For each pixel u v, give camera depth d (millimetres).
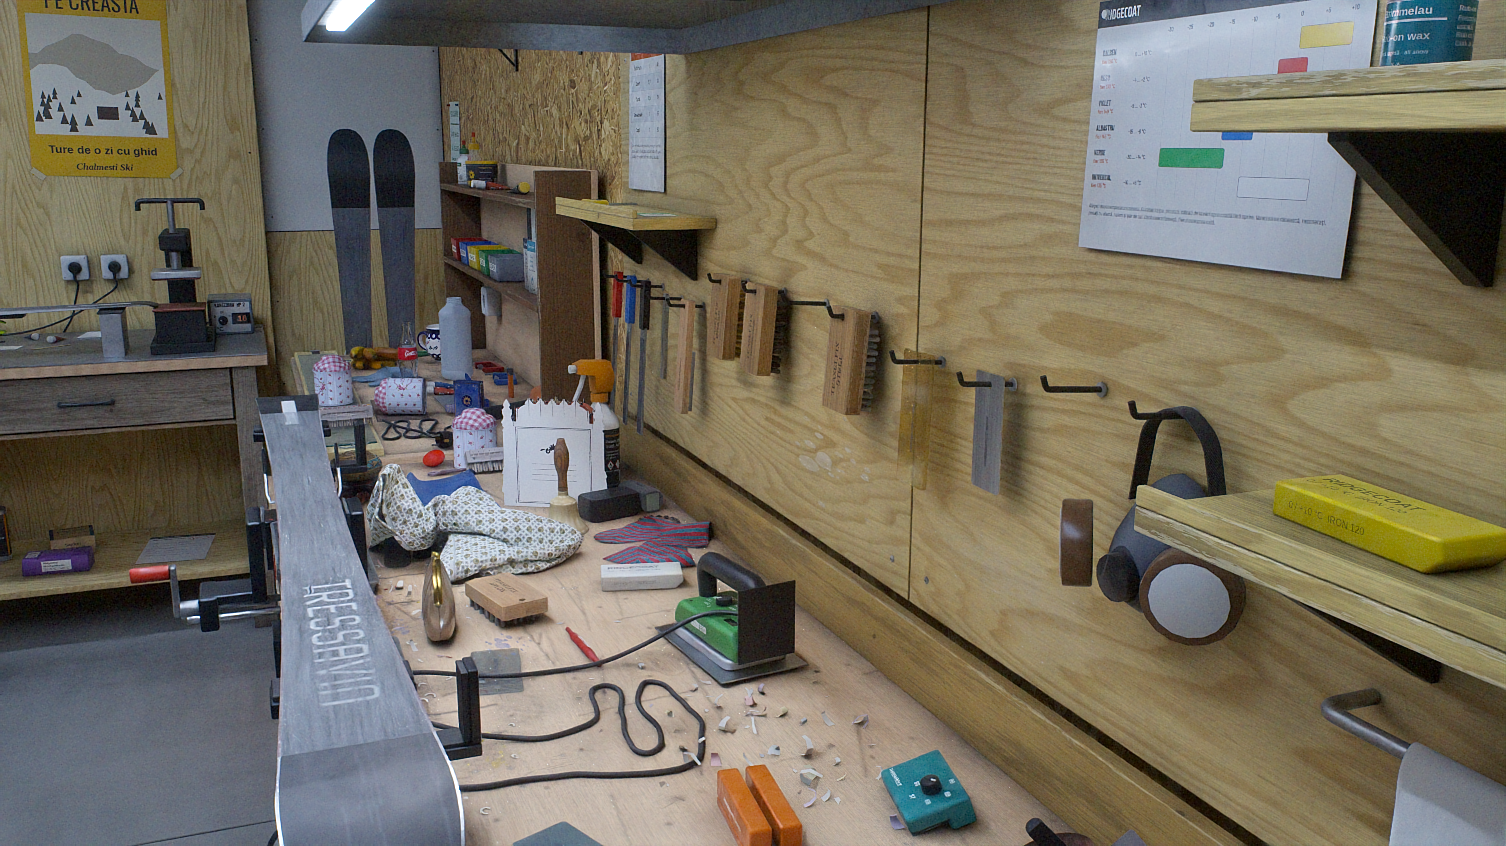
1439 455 812
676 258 2095
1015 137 1224
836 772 1299
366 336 3870
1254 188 935
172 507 4547
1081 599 1184
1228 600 935
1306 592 703
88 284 4296
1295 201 900
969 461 1351
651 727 1398
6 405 3667
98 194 4251
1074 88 1132
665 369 2203
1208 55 971
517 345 3518
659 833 1182
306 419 2122
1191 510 785
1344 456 883
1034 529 1247
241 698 3552
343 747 968
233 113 4353
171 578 1579
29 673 3712
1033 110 1193
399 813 885
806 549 1731
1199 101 780
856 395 1497
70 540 4135
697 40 2013
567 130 2947
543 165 3206
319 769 933
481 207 3870
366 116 4592
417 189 4712
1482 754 800
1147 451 1057
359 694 1065
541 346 2681
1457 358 794
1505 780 786
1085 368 1150
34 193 4180
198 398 3858
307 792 900
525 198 2780
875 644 1554
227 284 4460
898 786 1231
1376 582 658
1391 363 840
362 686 1081
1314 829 936
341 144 3698
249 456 3948
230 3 4279
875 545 1577
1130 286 1082
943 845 1164
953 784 1205
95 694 3573
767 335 1743
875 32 1470
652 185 2290
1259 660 975
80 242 4260
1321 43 870
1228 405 984
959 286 1342
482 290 3709
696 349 2152
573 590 1826
